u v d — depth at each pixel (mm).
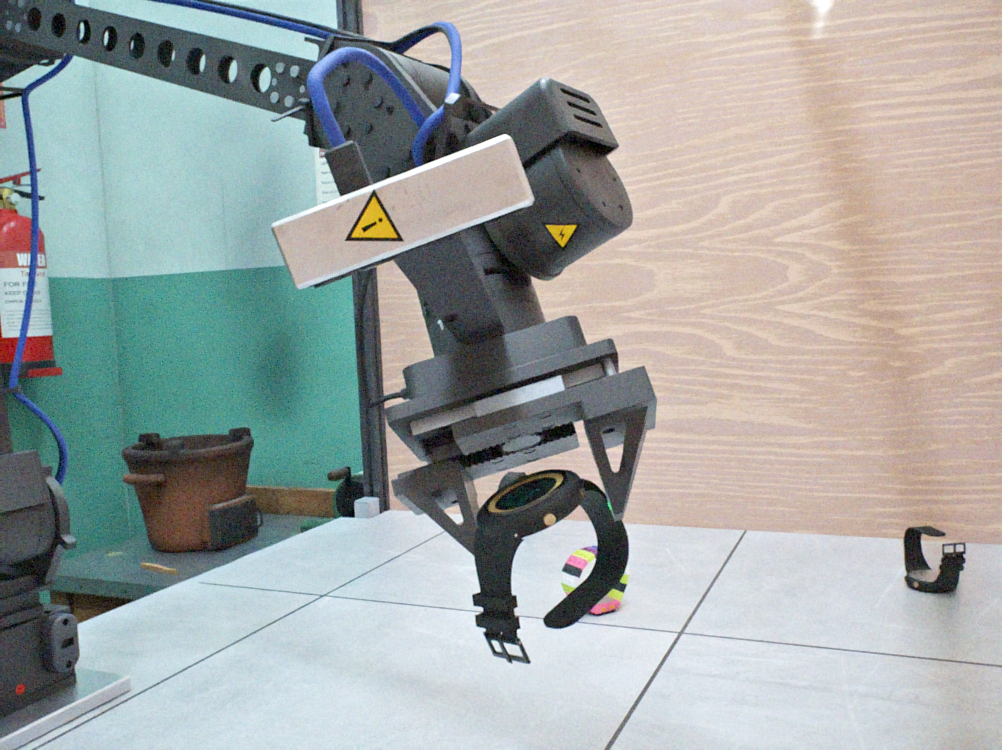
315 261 313
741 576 1008
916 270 1098
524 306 417
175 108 2380
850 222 1123
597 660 789
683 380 1223
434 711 702
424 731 670
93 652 862
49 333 2144
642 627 864
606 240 413
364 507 1375
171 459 1913
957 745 615
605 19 1224
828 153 1126
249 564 1147
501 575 373
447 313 384
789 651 790
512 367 395
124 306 2507
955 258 1080
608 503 410
